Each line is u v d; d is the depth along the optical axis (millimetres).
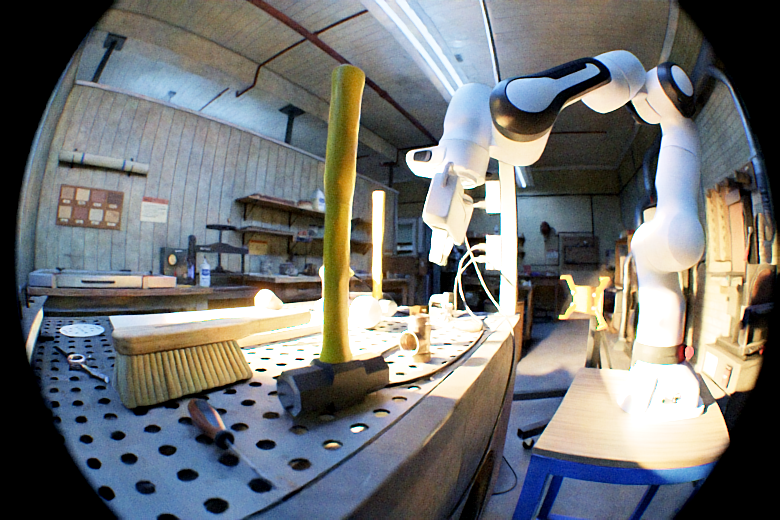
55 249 1087
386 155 5152
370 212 4870
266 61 2529
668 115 381
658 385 370
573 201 5576
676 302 381
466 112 449
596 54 2112
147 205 1877
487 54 2571
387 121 4372
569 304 5563
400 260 4593
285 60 2679
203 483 132
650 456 255
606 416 425
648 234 430
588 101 429
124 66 1843
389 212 5402
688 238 319
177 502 102
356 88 306
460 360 477
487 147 459
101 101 1272
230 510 115
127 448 129
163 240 2039
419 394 340
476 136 450
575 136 4188
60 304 789
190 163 2223
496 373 556
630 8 1255
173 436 175
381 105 3865
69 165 1138
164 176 2001
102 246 1513
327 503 143
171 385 237
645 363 412
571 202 5598
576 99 359
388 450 216
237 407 262
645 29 1411
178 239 2174
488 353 511
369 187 4834
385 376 331
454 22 2136
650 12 1147
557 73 349
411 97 3629
